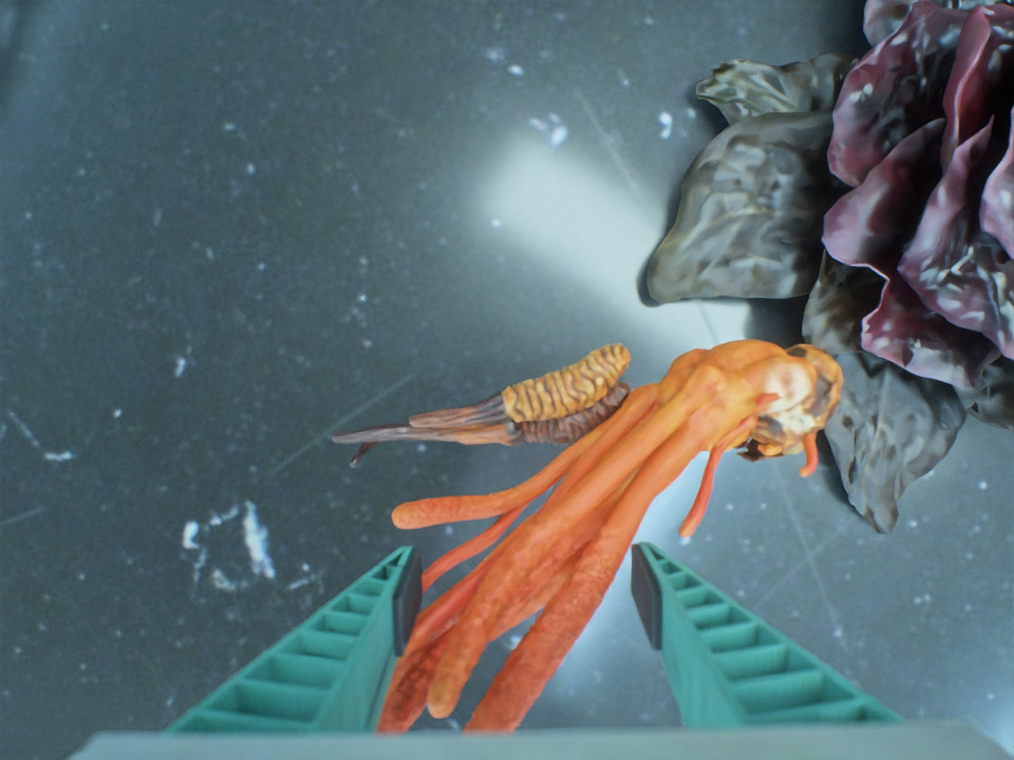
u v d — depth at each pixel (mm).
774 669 121
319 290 357
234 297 360
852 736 66
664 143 343
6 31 358
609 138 345
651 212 346
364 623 139
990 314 251
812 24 336
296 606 368
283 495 365
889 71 283
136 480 369
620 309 350
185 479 367
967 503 346
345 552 365
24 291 366
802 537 351
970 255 253
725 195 313
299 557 366
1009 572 347
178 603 372
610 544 176
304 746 67
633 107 343
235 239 358
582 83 344
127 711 377
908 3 305
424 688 170
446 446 358
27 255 365
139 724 377
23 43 358
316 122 352
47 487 372
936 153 279
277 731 101
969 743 64
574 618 165
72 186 361
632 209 346
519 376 354
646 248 347
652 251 347
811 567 352
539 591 188
